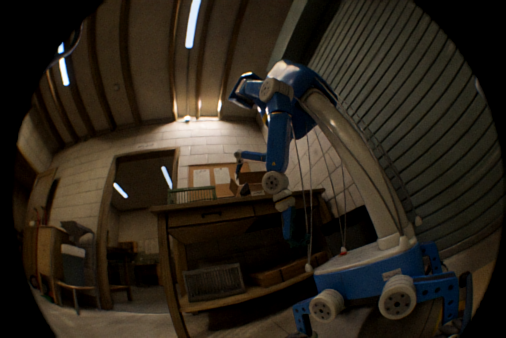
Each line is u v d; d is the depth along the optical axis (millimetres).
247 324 685
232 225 982
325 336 367
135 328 479
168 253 692
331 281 354
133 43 682
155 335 467
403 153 537
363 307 447
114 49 563
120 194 3348
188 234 937
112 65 755
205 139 2050
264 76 1903
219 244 1418
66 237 569
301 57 1101
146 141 1727
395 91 457
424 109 329
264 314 804
